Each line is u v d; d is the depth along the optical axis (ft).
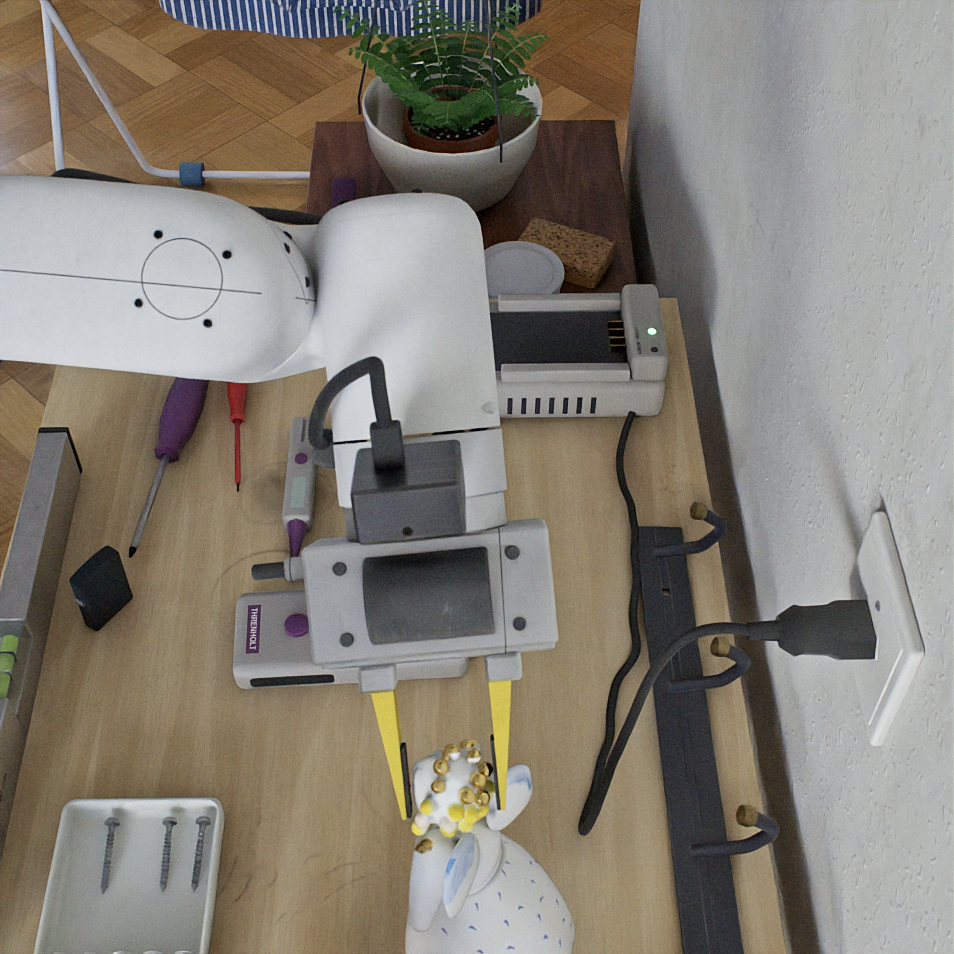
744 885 2.740
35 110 8.863
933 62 2.028
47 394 7.180
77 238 1.718
